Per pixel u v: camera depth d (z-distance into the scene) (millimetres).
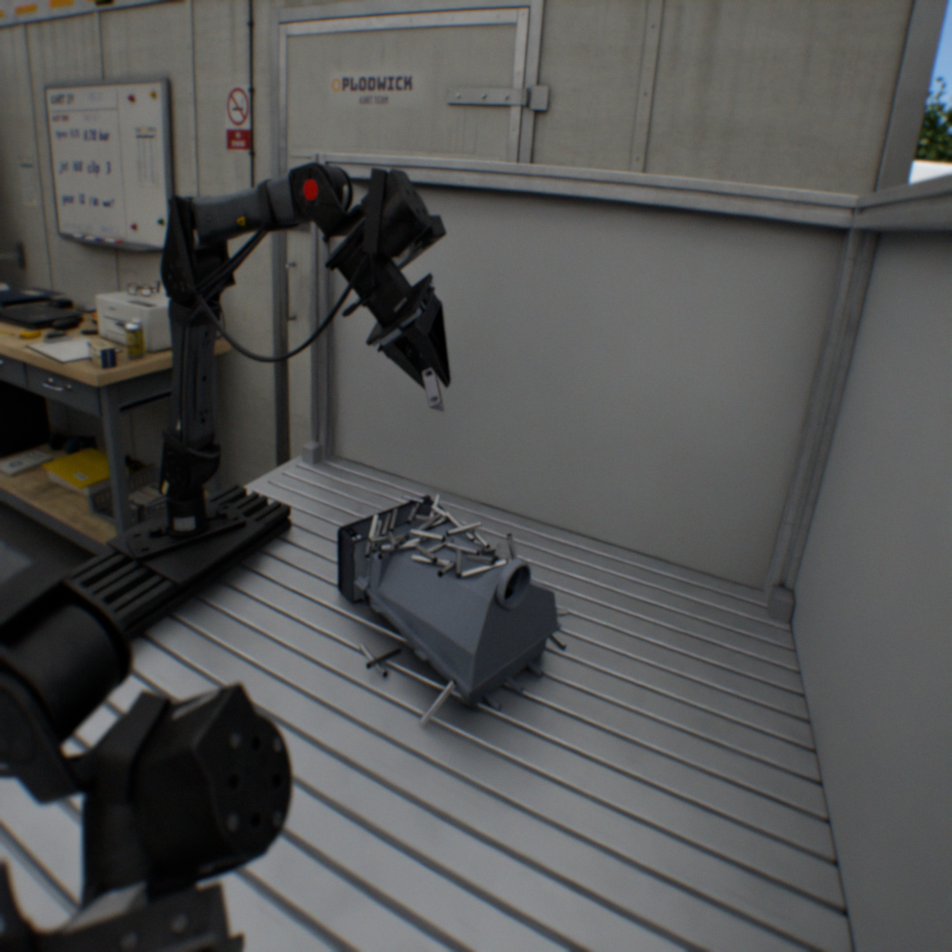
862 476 701
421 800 593
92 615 310
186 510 875
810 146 1375
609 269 1004
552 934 487
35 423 2690
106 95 2351
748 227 892
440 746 655
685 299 959
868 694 563
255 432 2430
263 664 743
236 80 2074
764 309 907
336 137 1935
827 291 861
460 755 647
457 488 1245
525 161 1681
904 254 671
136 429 2802
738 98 1420
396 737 661
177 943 213
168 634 771
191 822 259
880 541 606
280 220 696
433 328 762
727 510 1003
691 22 1425
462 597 708
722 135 1455
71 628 290
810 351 890
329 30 1852
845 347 834
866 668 581
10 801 531
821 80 1333
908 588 518
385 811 575
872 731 537
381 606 802
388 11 1754
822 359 857
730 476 988
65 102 2476
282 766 302
